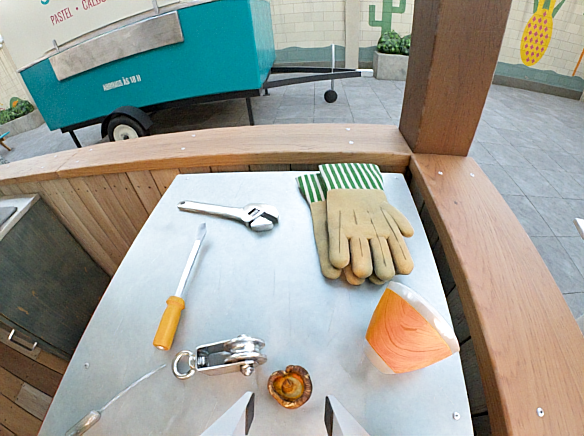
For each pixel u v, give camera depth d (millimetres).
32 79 2265
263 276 350
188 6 1852
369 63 4743
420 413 202
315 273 345
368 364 249
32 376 1058
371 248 329
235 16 1930
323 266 334
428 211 464
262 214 424
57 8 1716
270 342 281
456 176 438
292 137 598
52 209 858
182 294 326
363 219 363
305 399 212
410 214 405
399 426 197
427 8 344
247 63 2253
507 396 177
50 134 4865
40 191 787
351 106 3352
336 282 331
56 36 1922
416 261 338
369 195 398
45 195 800
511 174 1981
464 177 433
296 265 358
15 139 5685
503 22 290
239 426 132
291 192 477
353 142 556
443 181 430
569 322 208
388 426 199
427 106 434
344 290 321
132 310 324
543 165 2056
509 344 213
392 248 325
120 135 2691
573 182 1810
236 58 2220
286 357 267
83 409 222
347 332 280
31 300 718
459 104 415
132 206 773
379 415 209
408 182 568
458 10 299
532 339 209
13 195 785
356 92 3825
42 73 2226
